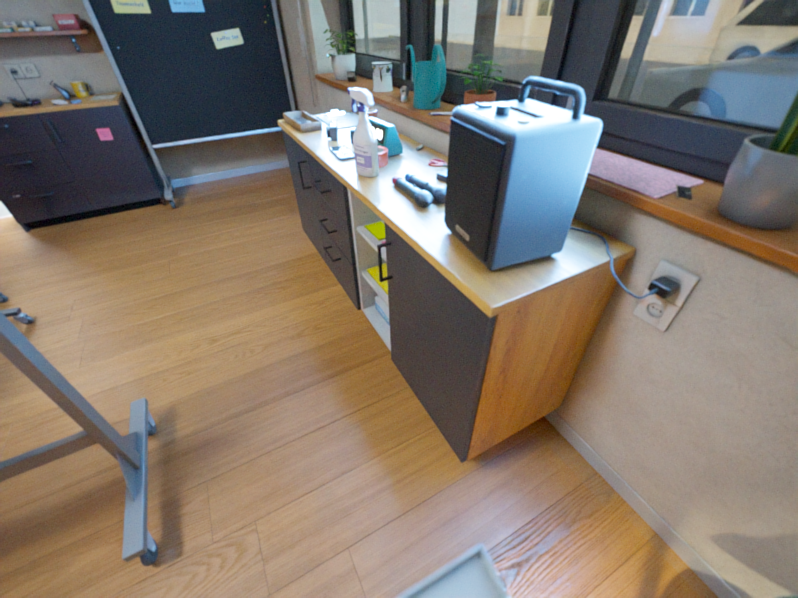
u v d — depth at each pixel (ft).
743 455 2.619
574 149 2.169
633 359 3.182
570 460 4.130
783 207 2.058
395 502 3.816
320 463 4.162
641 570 3.316
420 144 5.098
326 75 7.800
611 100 3.314
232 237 8.405
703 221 2.302
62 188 8.604
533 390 3.534
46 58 8.253
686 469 3.059
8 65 8.019
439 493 3.878
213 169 11.135
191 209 9.659
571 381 3.936
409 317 3.747
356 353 5.485
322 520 3.696
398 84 6.424
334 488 3.941
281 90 9.898
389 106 5.450
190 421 4.626
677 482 3.175
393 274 3.769
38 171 8.235
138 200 9.477
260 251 7.886
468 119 2.339
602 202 2.978
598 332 3.428
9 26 7.626
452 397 3.400
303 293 6.680
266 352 5.539
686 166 2.926
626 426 3.482
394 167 4.378
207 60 8.806
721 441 2.727
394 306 4.057
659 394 3.064
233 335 5.846
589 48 3.243
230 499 3.873
